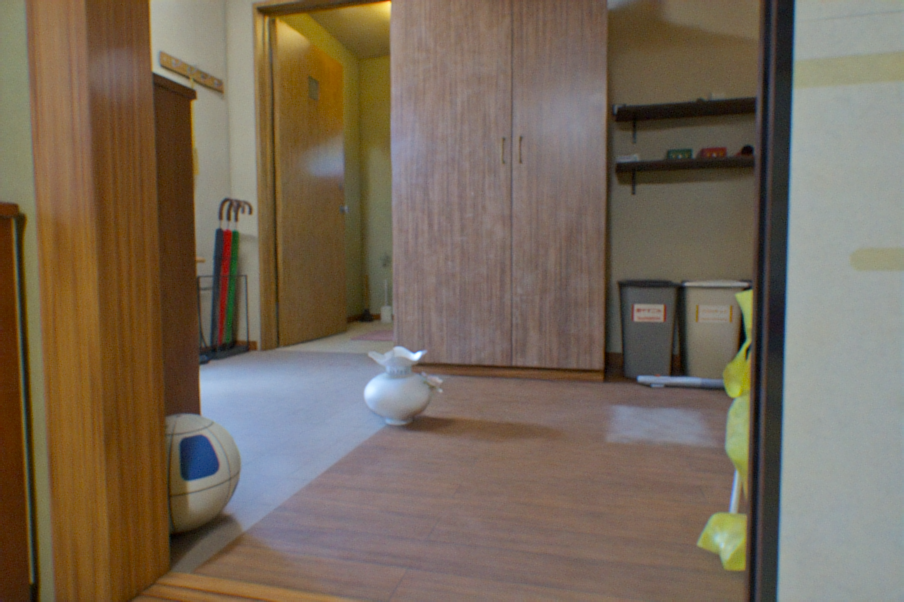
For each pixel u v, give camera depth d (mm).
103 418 829
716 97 2565
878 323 605
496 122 2494
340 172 4282
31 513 872
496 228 2522
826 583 632
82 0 793
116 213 847
